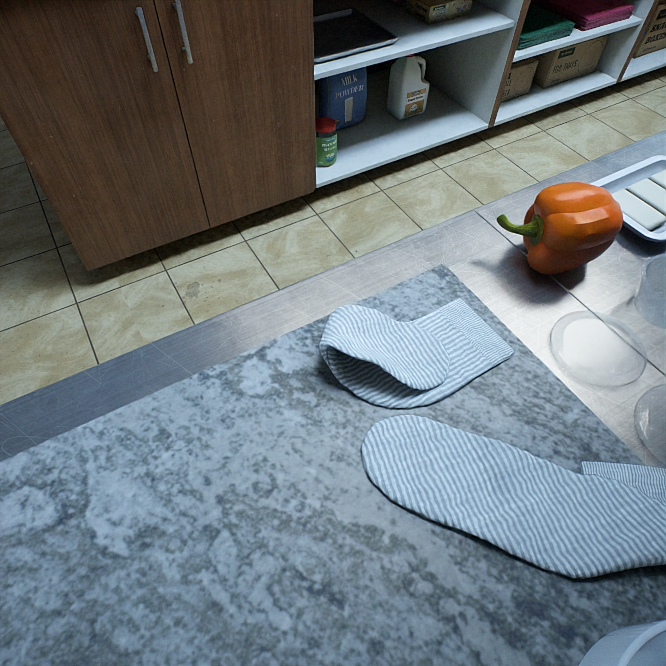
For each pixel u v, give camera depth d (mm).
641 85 2562
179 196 1565
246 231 1837
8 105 1155
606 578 312
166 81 1299
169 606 299
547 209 437
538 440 368
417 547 321
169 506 335
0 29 1051
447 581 309
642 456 364
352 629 293
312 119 1620
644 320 443
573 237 428
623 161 592
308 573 311
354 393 387
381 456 355
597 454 362
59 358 1482
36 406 382
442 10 1769
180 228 1654
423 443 361
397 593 305
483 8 1881
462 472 349
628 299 458
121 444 362
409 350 407
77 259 1736
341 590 306
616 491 338
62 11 1083
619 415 384
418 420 373
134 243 1602
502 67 1945
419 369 395
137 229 1571
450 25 1782
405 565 315
